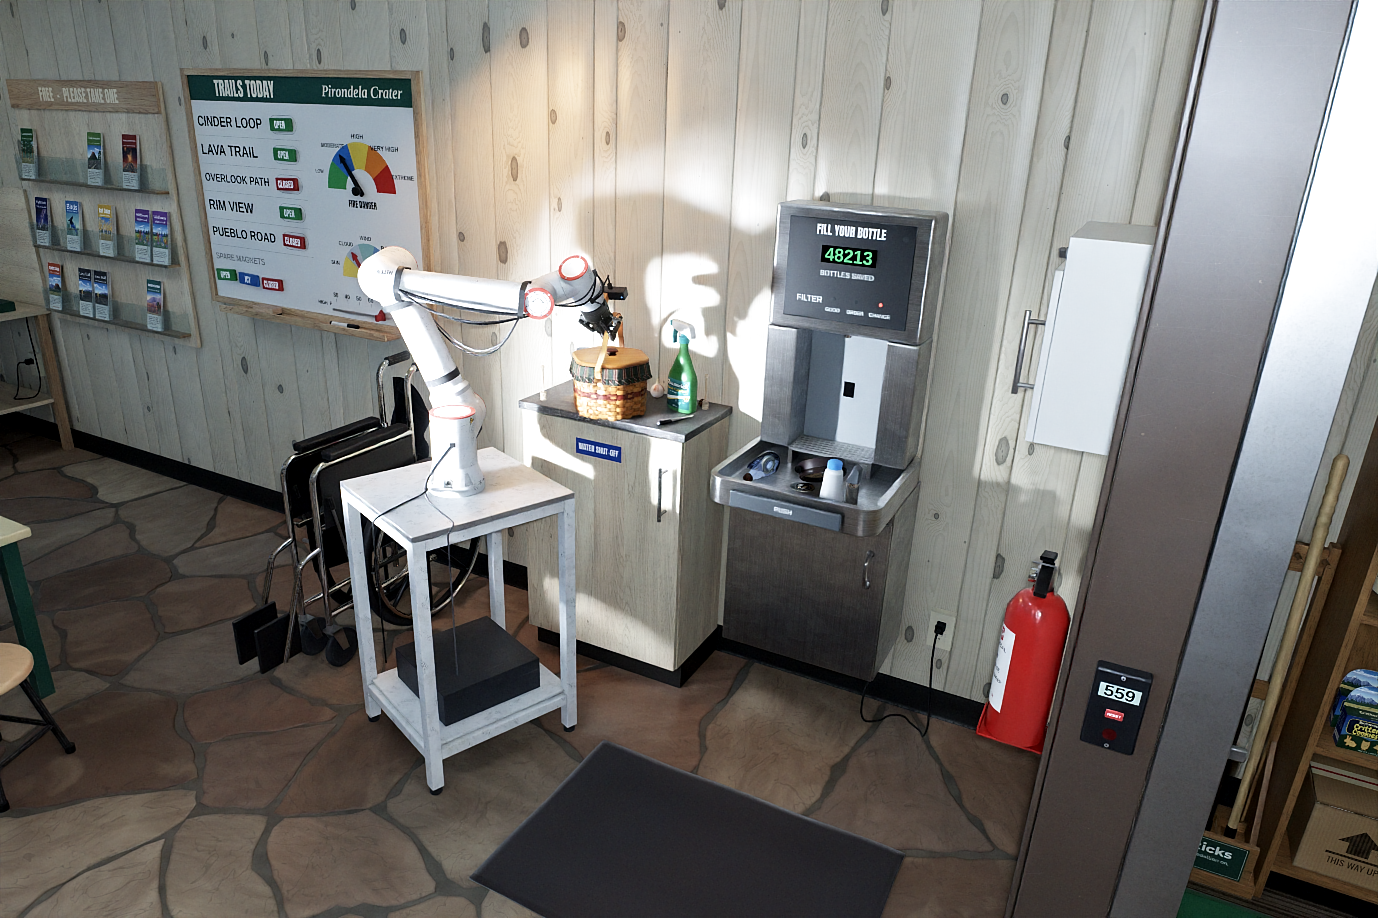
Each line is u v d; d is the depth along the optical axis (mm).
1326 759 2227
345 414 3658
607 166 2774
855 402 2616
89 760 2495
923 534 2672
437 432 2328
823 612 2564
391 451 2967
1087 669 1222
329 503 2760
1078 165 2189
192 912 2044
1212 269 1012
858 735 2743
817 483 2495
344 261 3367
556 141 2828
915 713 2860
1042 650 1610
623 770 2543
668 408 2781
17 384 4779
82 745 2551
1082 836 1302
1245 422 1042
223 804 2365
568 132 2799
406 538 2167
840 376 2613
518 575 3484
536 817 2359
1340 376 988
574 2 2657
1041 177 2234
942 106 2288
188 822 2300
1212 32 945
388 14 2974
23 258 4353
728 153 2585
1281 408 1024
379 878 2162
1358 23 888
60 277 4219
